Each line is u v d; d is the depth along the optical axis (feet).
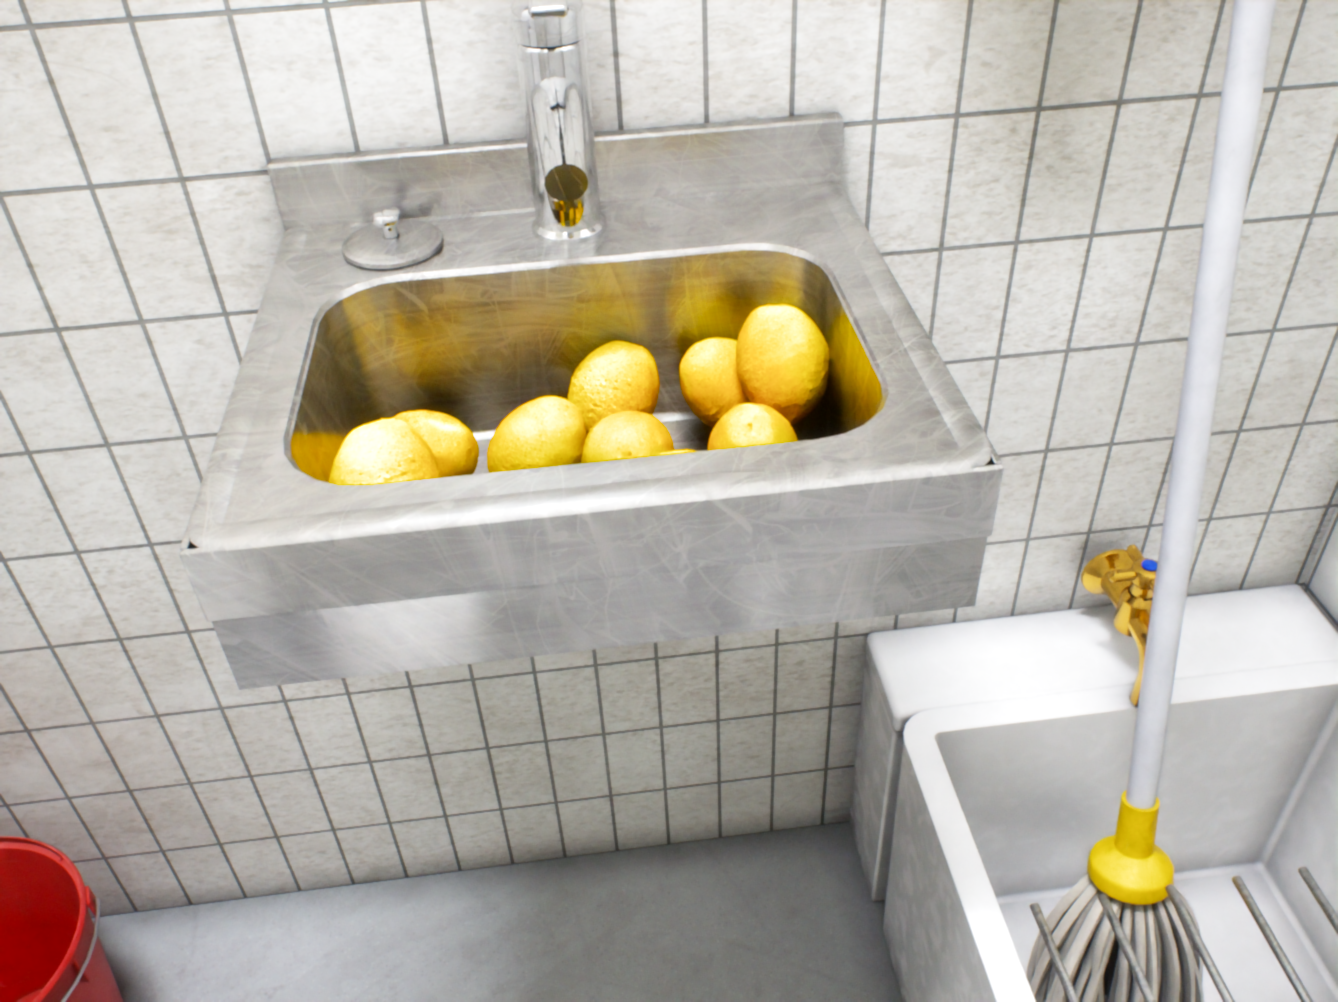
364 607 1.873
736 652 3.748
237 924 4.173
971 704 3.498
